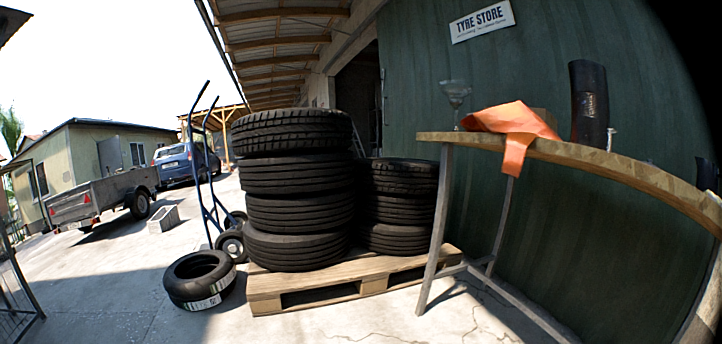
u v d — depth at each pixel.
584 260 0.489
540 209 0.725
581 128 0.188
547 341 0.560
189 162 5.265
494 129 0.370
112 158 4.297
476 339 0.702
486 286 0.962
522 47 0.497
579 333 0.472
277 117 0.739
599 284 0.406
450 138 0.519
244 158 0.923
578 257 0.523
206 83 0.960
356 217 1.253
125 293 1.058
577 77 0.145
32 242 2.303
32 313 0.600
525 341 0.610
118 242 1.902
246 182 0.936
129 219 2.848
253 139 0.799
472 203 1.187
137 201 2.564
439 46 1.031
